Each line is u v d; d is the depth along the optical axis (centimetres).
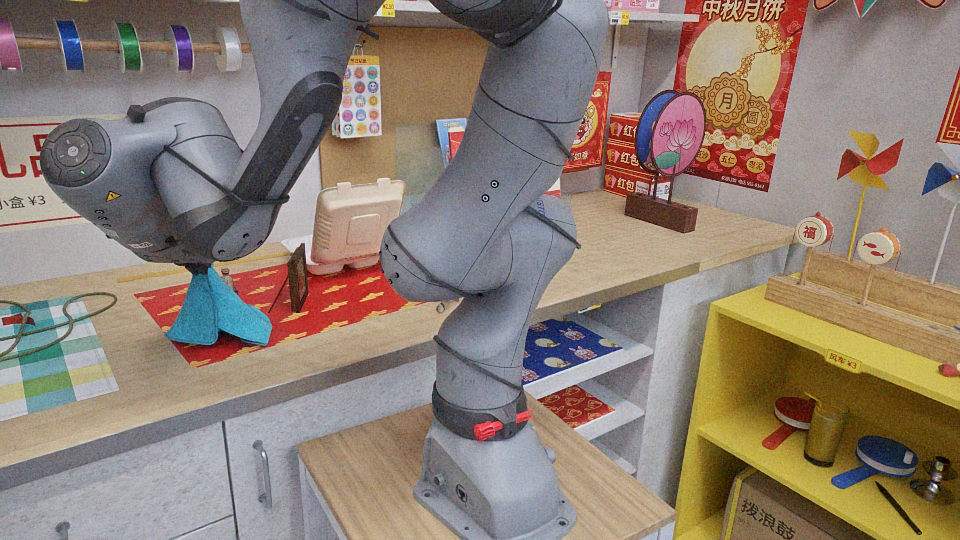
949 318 140.7
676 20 175.7
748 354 164.8
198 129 67.8
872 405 165.6
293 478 99.9
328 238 119.5
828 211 165.6
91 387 89.4
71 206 65.4
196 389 89.7
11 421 82.0
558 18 54.9
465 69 163.0
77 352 98.3
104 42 108.7
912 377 119.7
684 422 171.4
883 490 140.7
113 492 83.9
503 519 75.3
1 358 95.2
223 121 71.6
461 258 67.3
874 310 133.8
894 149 141.4
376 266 136.1
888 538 129.1
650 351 151.8
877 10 148.7
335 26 57.2
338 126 142.9
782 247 172.6
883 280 149.6
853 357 126.2
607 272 137.1
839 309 138.4
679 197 201.1
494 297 77.9
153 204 70.8
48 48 104.9
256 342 102.4
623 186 197.8
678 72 192.4
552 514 79.1
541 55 56.4
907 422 159.8
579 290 127.3
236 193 63.9
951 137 141.8
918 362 125.3
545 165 63.5
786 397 168.6
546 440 96.1
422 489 83.8
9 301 113.5
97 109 120.9
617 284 131.0
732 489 162.6
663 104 163.1
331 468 88.7
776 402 166.0
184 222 65.7
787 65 166.5
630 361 148.2
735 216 181.4
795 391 179.4
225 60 118.3
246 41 132.1
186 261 88.4
